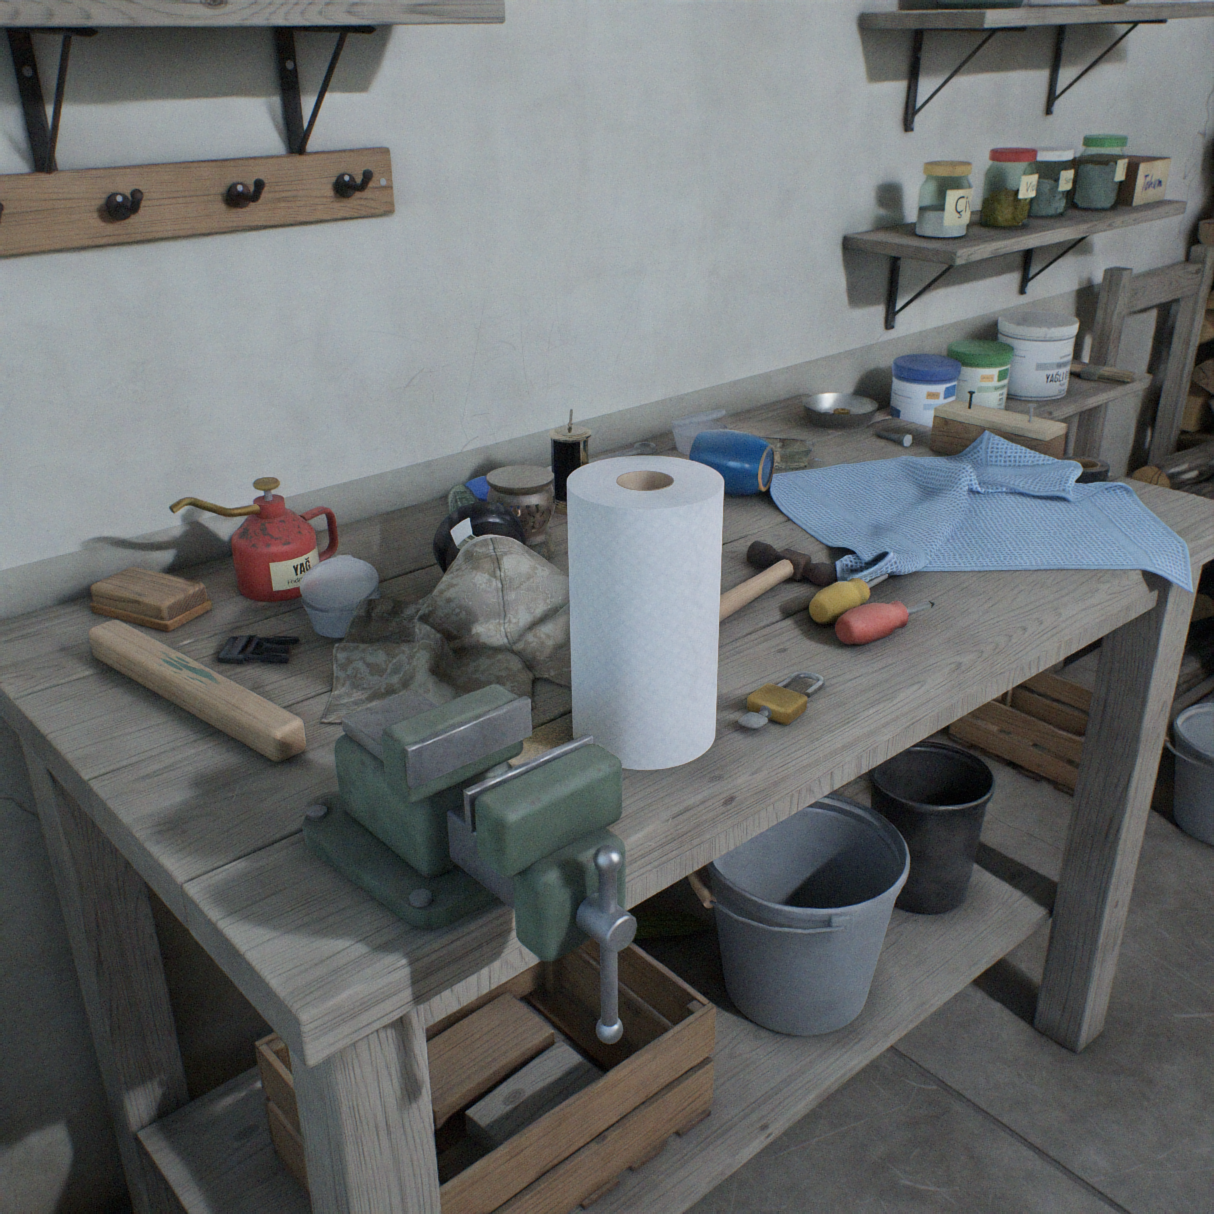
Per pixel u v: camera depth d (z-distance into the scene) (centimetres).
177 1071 150.1
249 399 139.6
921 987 168.5
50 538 130.1
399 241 145.5
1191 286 259.4
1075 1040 186.2
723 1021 163.1
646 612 96.1
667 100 165.0
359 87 136.3
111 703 113.2
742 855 170.3
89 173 119.8
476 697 86.2
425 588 135.1
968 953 174.5
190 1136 147.7
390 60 137.7
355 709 110.9
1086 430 253.2
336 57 122.2
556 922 76.8
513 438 166.3
